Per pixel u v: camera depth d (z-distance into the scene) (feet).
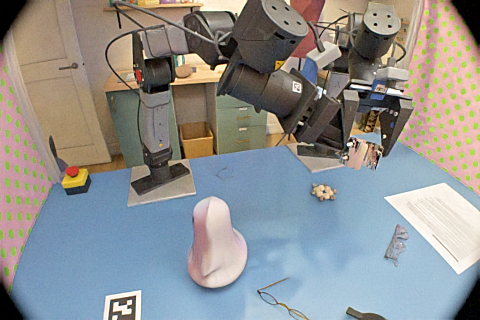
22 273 1.551
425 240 1.902
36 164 2.202
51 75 5.824
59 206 2.206
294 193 2.444
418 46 2.861
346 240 1.937
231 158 3.001
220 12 1.019
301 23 0.799
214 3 6.559
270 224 2.087
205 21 0.958
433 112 2.854
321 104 0.984
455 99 2.526
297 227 2.061
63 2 4.981
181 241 1.920
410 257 1.766
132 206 2.249
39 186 2.201
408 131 3.286
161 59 1.663
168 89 1.821
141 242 1.898
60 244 1.827
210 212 1.352
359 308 1.452
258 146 7.769
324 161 2.909
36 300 1.394
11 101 1.850
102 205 2.246
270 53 0.808
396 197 2.388
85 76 6.133
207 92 7.662
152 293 1.540
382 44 1.130
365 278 1.637
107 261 1.730
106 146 7.423
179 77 5.849
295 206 2.282
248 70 0.938
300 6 6.121
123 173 2.699
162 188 2.435
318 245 1.899
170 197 2.325
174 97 7.750
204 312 1.448
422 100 2.980
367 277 1.643
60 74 5.887
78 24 5.776
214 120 7.191
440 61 2.610
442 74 2.625
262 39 0.778
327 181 2.621
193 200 2.336
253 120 7.170
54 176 2.476
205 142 7.304
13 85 1.848
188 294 1.547
